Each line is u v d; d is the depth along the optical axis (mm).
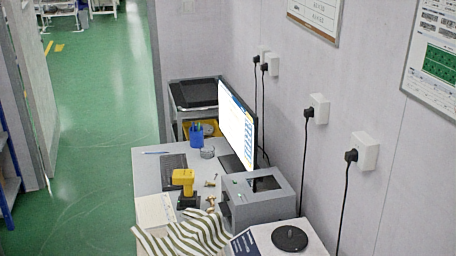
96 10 8997
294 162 1789
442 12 838
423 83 918
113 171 3326
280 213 1546
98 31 7360
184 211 1666
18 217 2828
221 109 2063
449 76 840
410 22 949
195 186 1862
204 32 2874
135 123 4090
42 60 3508
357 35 1176
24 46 2841
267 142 2141
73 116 4246
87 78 5236
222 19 2827
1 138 2759
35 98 2964
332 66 1345
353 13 1183
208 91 2690
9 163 2976
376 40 1088
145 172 1967
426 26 888
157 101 3060
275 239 1401
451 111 845
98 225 2747
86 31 7368
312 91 1520
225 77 2948
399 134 1037
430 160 937
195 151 2137
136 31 7336
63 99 4642
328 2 1304
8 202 2752
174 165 1984
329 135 1425
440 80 866
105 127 4019
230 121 1938
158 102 3028
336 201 1432
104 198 3009
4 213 2640
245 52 2353
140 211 1707
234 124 1881
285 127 1849
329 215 1501
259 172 1655
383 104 1091
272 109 1998
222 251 1500
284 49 1749
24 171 3031
